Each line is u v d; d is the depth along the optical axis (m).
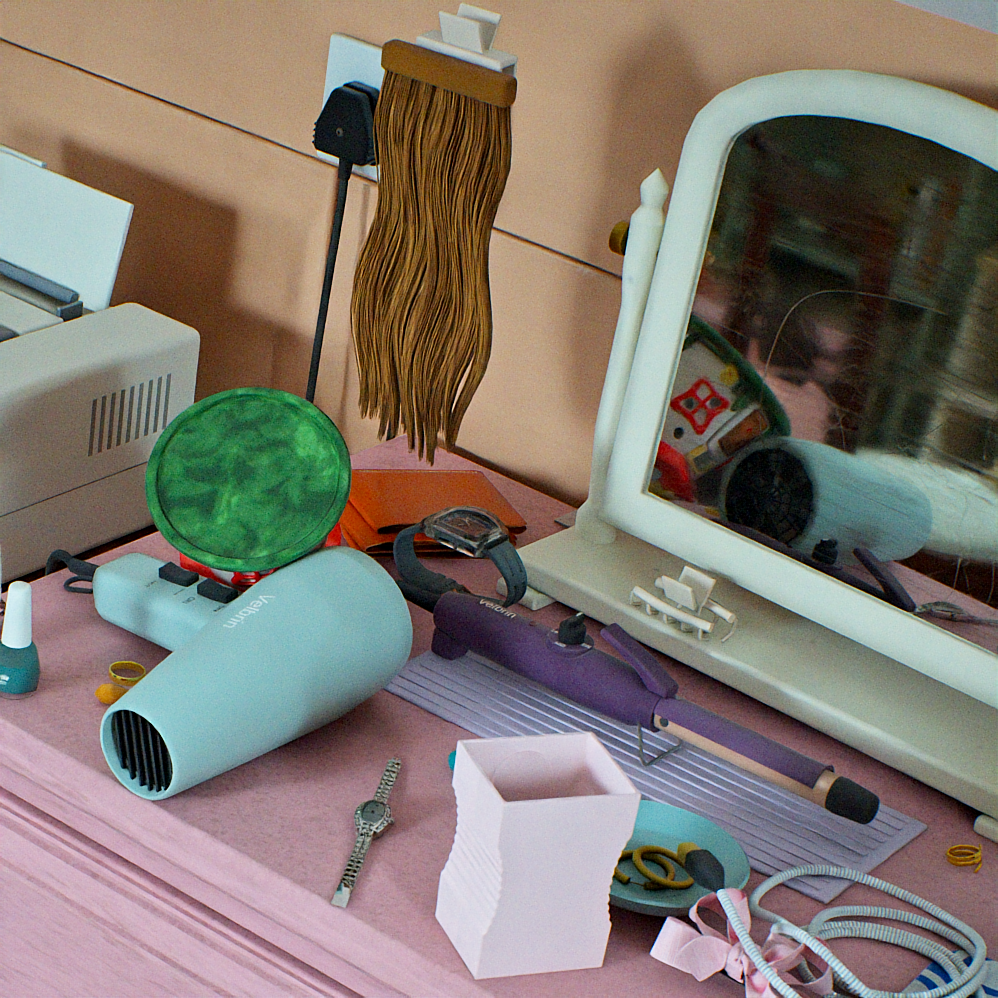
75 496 2.030
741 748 1.666
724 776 1.705
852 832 1.669
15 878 1.703
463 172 1.771
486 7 1.952
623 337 1.834
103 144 2.220
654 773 1.699
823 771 1.647
